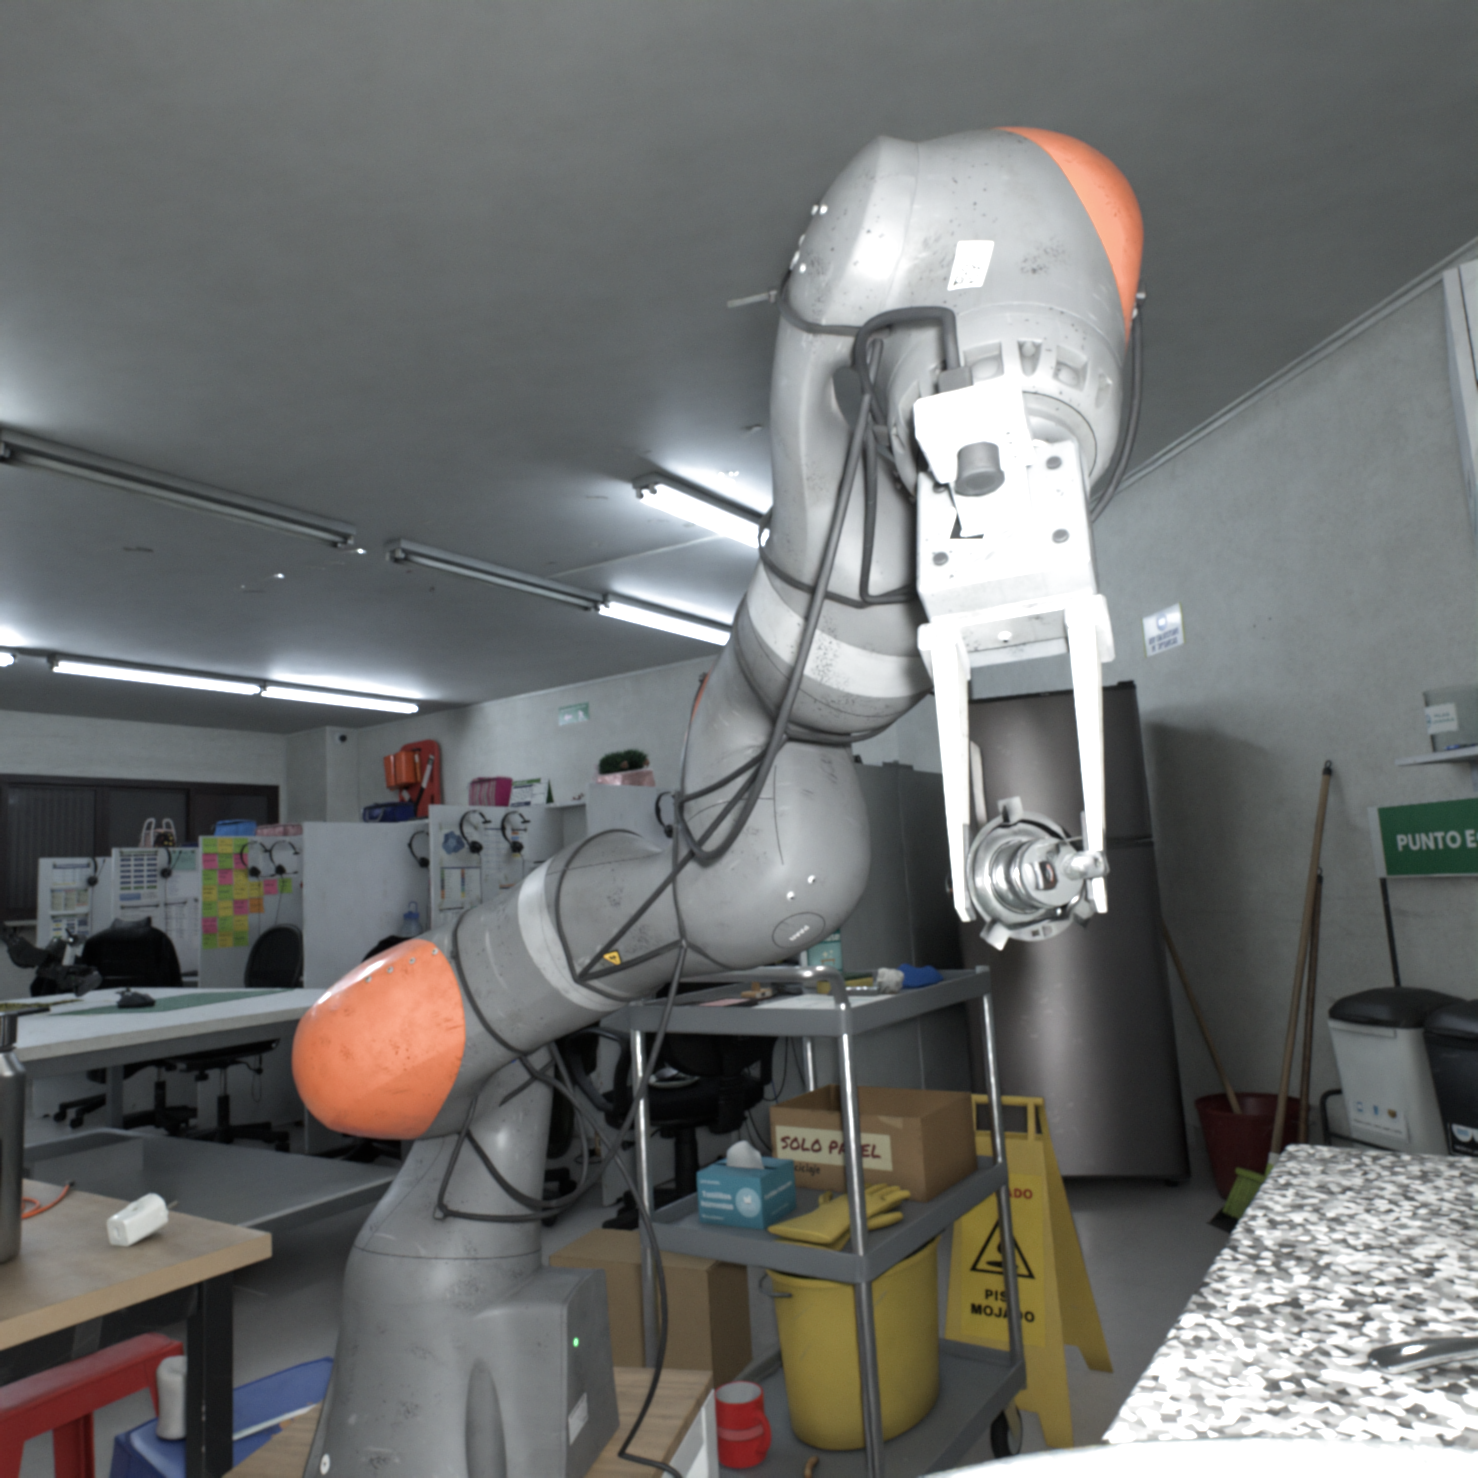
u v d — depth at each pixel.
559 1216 3.574
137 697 7.217
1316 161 2.347
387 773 8.420
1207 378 3.384
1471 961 2.802
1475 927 2.787
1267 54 2.022
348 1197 3.164
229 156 2.123
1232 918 3.714
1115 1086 3.485
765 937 0.735
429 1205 0.935
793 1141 1.996
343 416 3.277
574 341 2.917
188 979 5.735
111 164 2.125
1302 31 1.971
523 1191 0.960
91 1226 1.134
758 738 0.760
